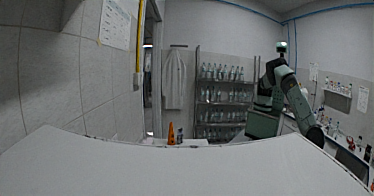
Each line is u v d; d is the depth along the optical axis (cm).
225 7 186.2
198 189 7.5
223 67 208.6
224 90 217.0
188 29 192.1
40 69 10.4
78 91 24.9
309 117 20.3
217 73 210.1
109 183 6.7
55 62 14.9
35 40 7.5
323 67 100.5
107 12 33.9
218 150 12.1
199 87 213.0
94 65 32.1
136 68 75.0
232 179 8.2
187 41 196.2
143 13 78.4
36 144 5.8
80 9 19.7
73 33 19.5
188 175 8.8
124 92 59.6
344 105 56.9
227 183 7.9
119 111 53.8
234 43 201.0
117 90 51.3
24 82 6.1
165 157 10.8
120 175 7.8
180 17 186.8
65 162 6.5
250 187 7.1
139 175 8.3
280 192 5.8
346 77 50.7
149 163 9.8
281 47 59.7
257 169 8.8
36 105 9.8
